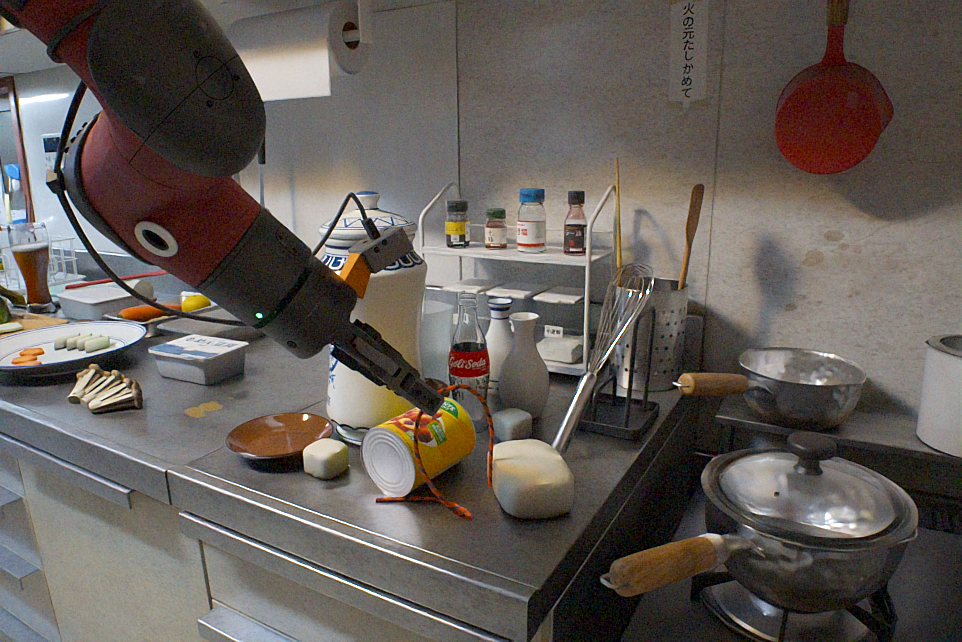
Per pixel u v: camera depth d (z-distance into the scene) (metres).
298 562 0.634
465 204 1.082
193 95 0.345
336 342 0.520
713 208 0.984
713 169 0.970
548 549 0.578
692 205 0.889
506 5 1.069
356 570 0.597
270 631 0.741
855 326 0.921
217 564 0.767
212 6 1.106
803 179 0.912
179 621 0.844
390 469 0.663
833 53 0.811
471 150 1.163
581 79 1.036
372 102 1.242
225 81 0.357
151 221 0.419
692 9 0.931
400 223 0.741
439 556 0.567
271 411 0.896
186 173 0.378
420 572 0.556
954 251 0.840
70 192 0.437
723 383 0.783
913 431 0.839
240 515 0.668
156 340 1.247
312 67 0.985
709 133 0.960
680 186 0.999
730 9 0.907
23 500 1.013
